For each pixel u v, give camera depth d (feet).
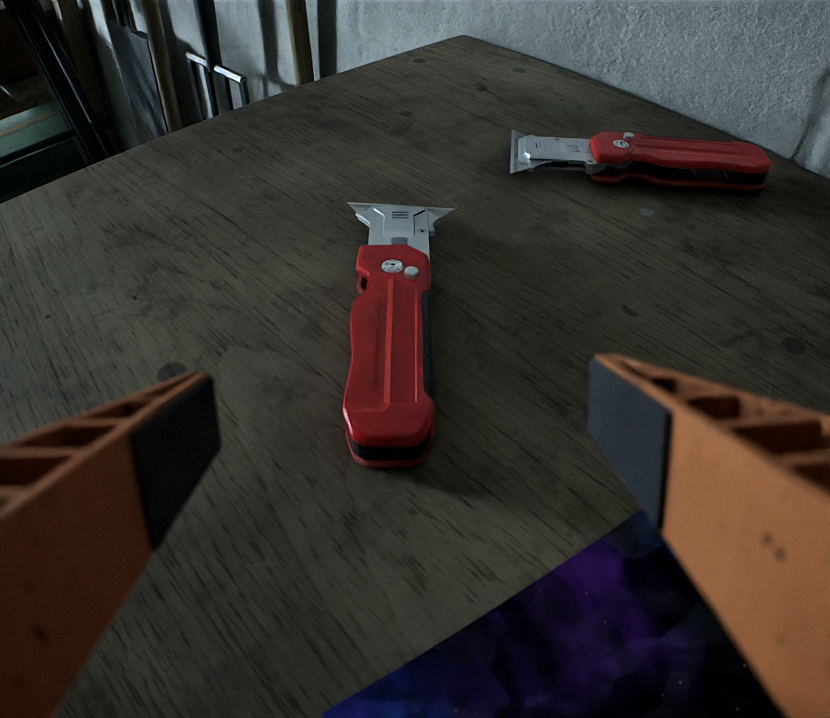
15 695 0.170
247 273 1.089
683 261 1.112
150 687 0.617
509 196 1.255
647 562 0.708
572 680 0.618
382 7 2.188
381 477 0.803
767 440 0.235
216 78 3.397
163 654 0.642
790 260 1.120
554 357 0.946
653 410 0.280
